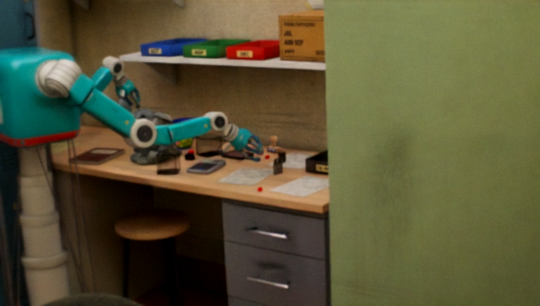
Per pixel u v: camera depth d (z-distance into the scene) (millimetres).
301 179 2819
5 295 3073
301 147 3246
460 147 1264
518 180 1219
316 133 3190
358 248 1416
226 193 2737
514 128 1206
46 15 3700
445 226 1309
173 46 3207
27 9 3050
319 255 2595
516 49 1177
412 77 1287
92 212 3366
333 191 1420
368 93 1339
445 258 1321
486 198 1257
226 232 2801
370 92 1336
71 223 3279
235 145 2785
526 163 1206
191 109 3534
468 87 1235
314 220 2577
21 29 3035
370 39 1315
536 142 1190
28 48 2735
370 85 1334
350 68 1348
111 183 3450
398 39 1286
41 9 3670
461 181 1276
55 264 2753
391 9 1282
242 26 3283
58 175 3260
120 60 3359
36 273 2747
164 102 3616
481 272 1288
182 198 3596
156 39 3564
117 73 3181
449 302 1333
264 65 2947
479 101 1230
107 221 3448
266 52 2962
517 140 1207
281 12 3162
